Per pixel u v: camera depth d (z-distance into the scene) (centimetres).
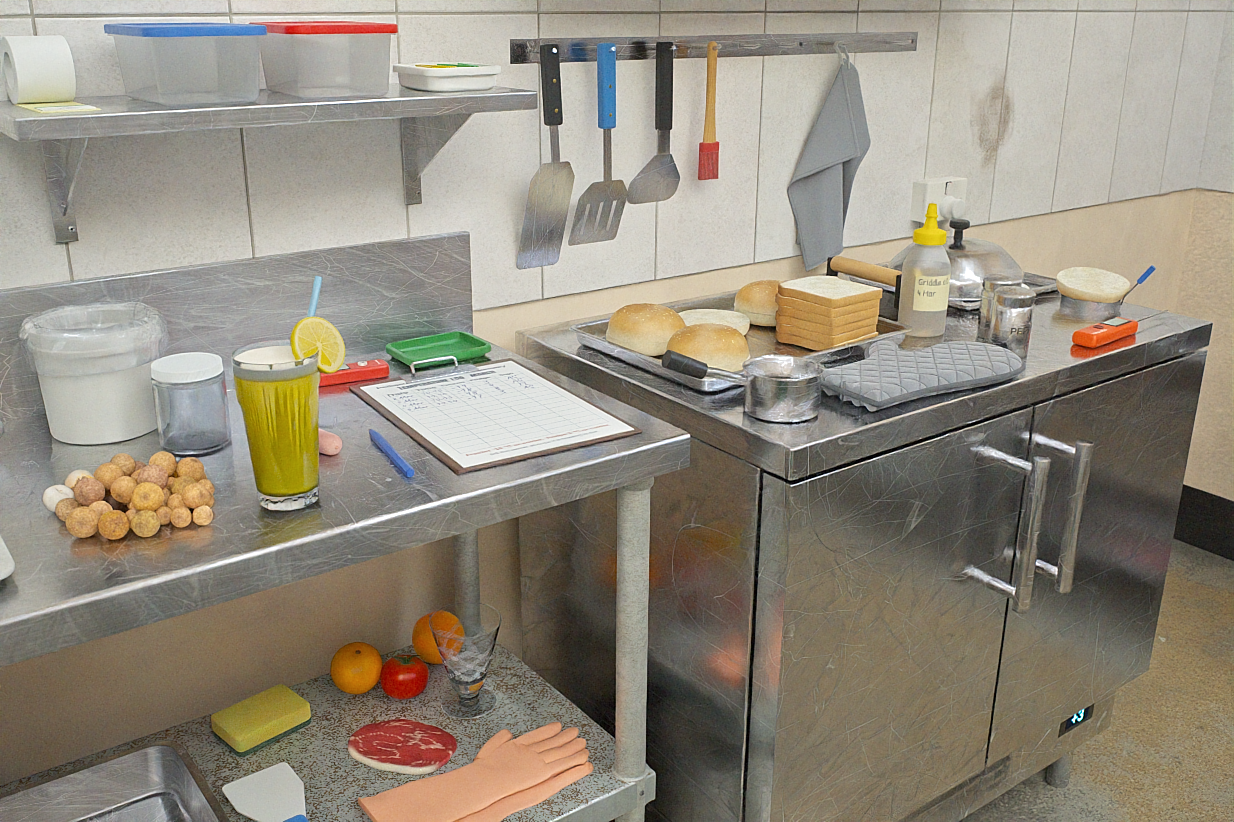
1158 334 168.8
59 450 123.6
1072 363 155.2
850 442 131.0
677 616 149.1
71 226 131.2
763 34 185.6
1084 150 247.8
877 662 146.3
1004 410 147.9
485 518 115.6
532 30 160.5
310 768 145.5
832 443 129.1
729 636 140.9
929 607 150.0
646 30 171.9
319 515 108.6
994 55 221.3
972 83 219.7
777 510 129.6
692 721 150.9
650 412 145.2
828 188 197.9
